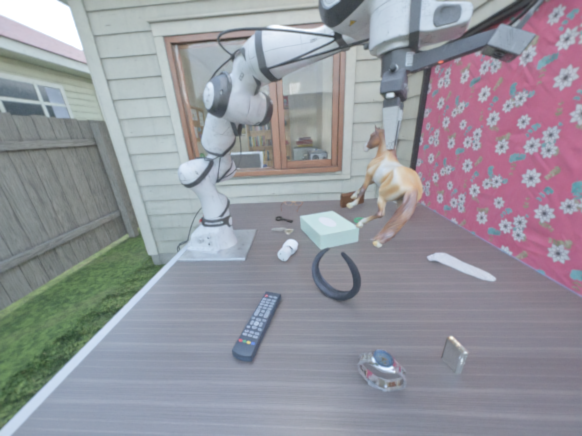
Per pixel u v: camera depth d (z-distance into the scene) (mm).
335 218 1062
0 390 1254
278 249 944
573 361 445
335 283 713
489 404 386
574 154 606
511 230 796
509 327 526
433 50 318
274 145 1921
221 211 913
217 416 392
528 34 265
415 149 1391
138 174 2071
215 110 605
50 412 413
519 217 765
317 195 2076
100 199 2775
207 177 826
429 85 1258
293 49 511
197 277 787
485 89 886
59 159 2310
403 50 327
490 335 509
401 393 409
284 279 748
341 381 434
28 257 1977
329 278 739
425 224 1096
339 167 1963
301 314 600
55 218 2250
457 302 608
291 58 518
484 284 669
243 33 1639
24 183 2005
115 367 488
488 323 540
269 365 473
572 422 357
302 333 543
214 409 402
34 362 1387
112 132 1917
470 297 623
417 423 367
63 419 401
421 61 329
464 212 1021
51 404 425
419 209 1295
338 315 589
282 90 1782
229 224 956
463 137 1012
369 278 727
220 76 589
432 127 1243
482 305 593
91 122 2693
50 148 2229
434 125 1224
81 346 1497
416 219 1160
